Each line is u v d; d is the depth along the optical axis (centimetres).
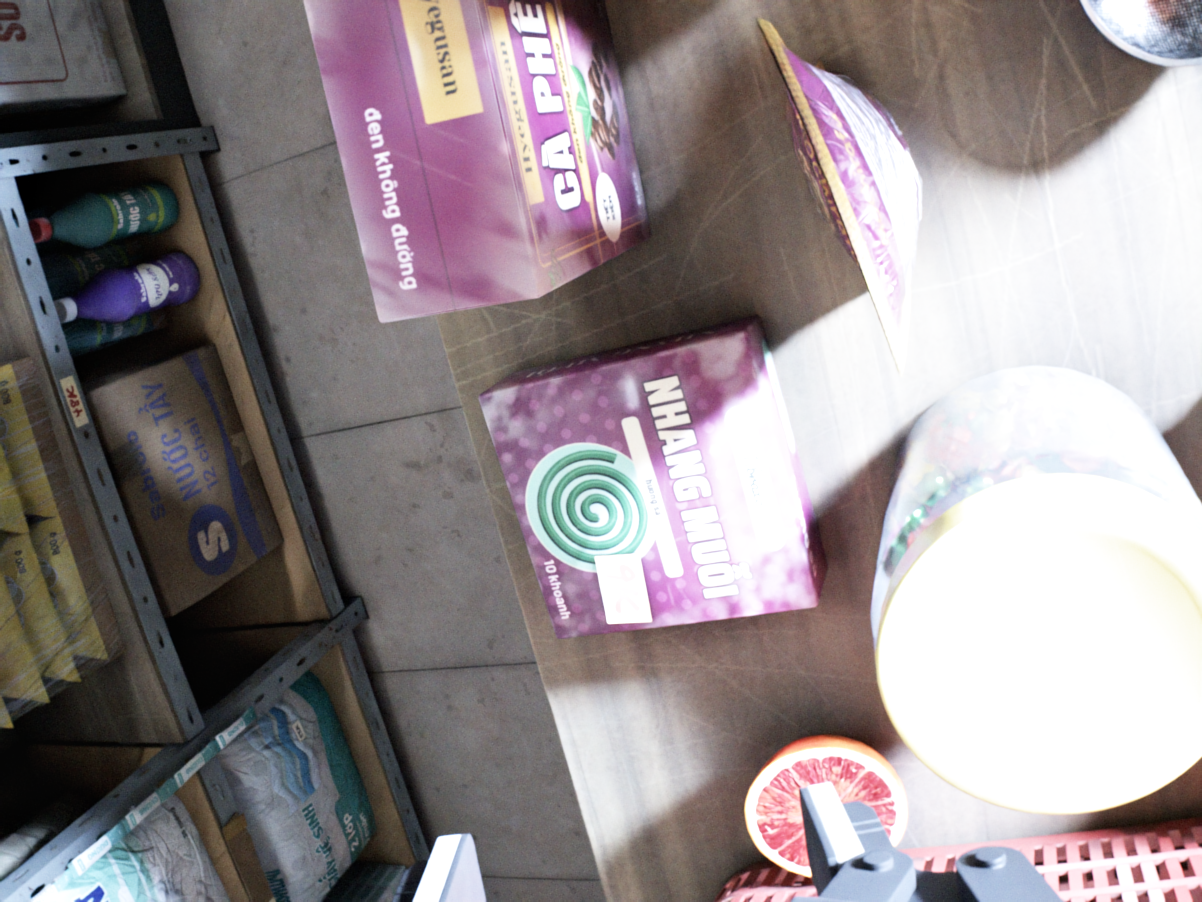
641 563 48.2
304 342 176.7
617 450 47.2
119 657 144.1
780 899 49.8
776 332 46.9
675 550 47.4
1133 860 42.5
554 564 50.1
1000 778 32.7
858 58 42.1
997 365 43.2
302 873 167.0
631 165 46.3
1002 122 40.4
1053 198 40.4
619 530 48.2
